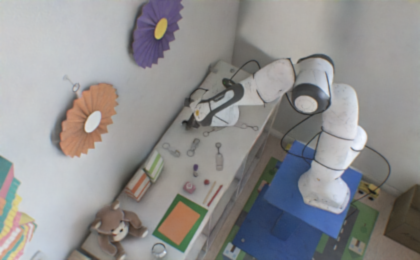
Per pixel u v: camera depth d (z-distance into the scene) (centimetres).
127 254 146.7
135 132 147.7
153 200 157.9
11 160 90.0
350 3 157.4
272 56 205.3
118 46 108.6
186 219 154.2
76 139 106.6
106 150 132.4
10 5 69.8
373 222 235.6
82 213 138.6
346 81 191.9
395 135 203.8
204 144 172.0
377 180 242.4
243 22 196.9
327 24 171.3
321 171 131.2
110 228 131.9
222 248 223.9
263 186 243.1
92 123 108.8
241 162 168.5
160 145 170.8
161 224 152.9
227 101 129.7
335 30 171.5
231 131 175.9
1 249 83.8
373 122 204.7
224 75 192.0
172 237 150.4
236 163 167.9
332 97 115.5
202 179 163.5
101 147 128.0
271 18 185.2
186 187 158.5
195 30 154.2
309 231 229.9
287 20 181.2
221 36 187.5
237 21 198.5
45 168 104.2
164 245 147.5
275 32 190.9
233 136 174.7
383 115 196.9
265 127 217.5
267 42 199.2
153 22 116.0
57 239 130.4
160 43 125.8
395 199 243.6
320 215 160.4
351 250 226.5
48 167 105.2
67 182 118.5
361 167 241.8
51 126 97.8
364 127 211.4
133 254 146.8
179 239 150.1
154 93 146.7
